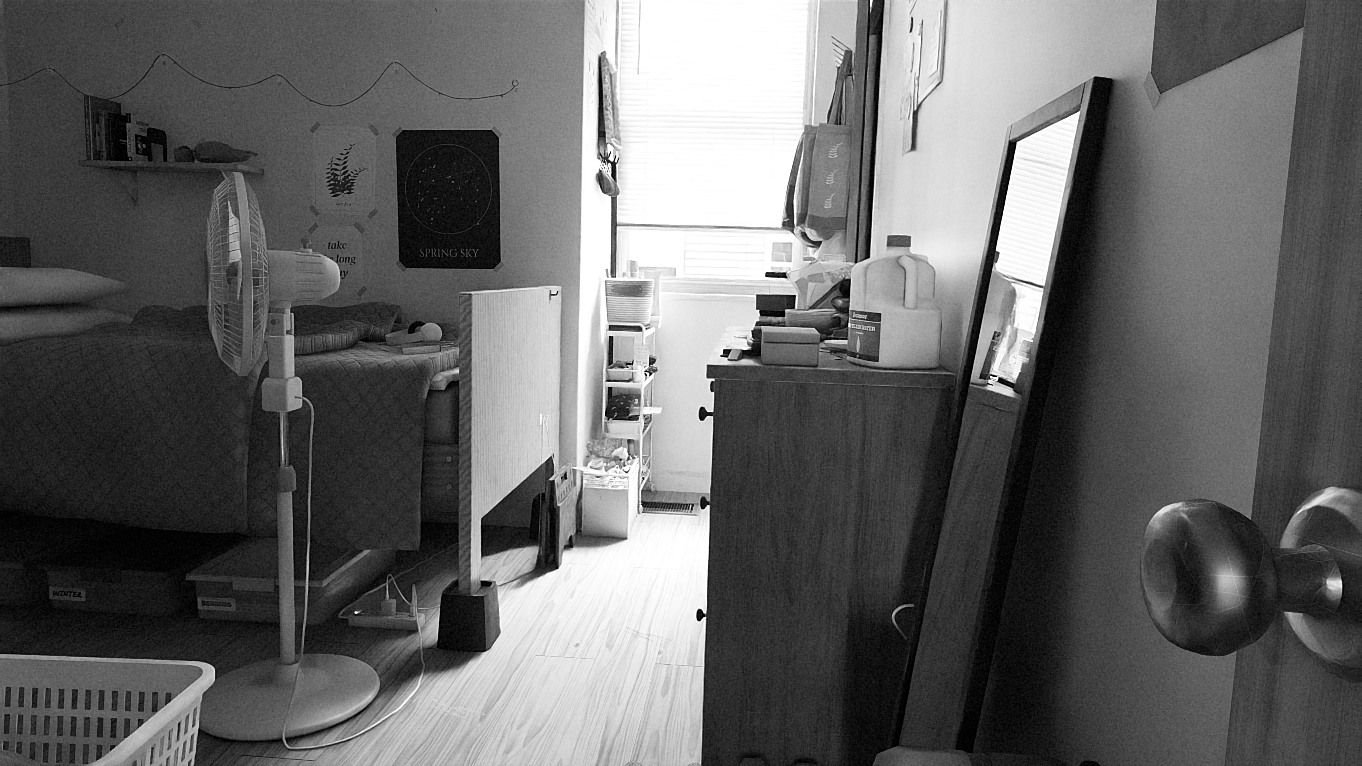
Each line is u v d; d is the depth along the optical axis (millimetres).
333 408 2336
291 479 2017
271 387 1967
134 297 3545
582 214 3373
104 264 3540
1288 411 342
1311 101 335
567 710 2073
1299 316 337
